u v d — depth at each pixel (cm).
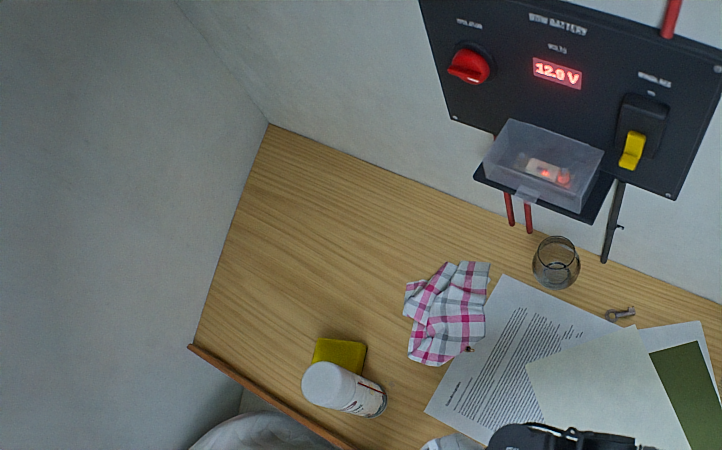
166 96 74.5
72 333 59.2
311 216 94.6
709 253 73.8
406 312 84.5
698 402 78.6
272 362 80.6
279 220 94.1
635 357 82.3
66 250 58.3
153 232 72.9
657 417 77.5
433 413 77.5
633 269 90.2
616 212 72.2
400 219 94.5
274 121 104.9
